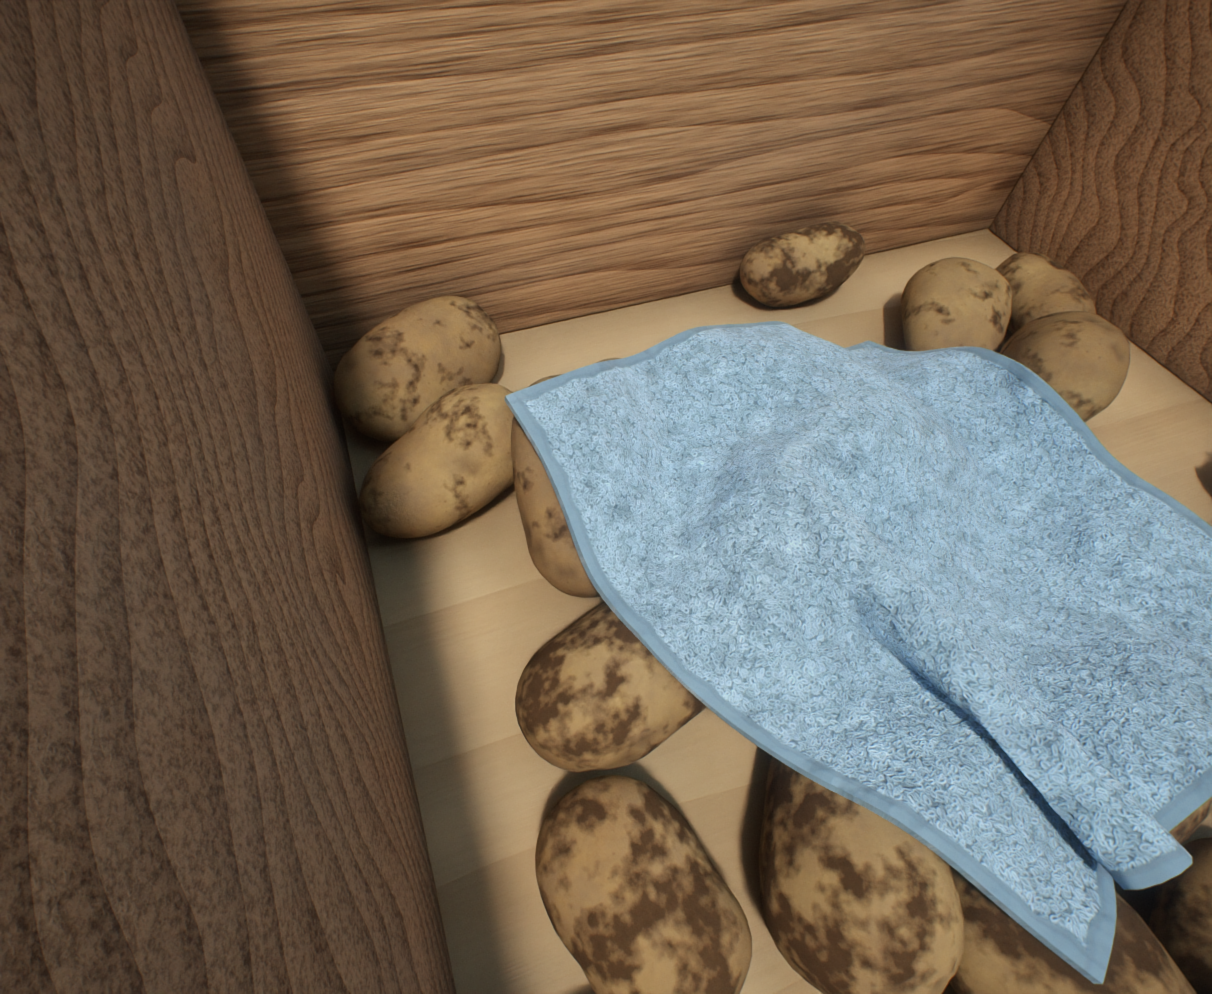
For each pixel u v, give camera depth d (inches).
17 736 2.60
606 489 11.65
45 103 4.57
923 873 8.32
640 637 10.55
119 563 3.73
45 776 2.68
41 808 2.61
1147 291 17.82
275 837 4.78
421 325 14.86
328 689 7.48
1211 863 9.45
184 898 3.41
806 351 13.81
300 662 6.70
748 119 15.51
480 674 12.58
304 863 5.19
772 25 13.92
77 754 2.91
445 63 12.38
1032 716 8.85
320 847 5.66
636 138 14.93
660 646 10.43
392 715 11.13
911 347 16.72
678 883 9.02
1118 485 13.04
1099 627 11.48
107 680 3.29
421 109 12.88
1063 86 18.04
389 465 13.02
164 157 7.13
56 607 3.06
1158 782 9.25
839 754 9.53
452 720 12.05
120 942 2.84
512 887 10.49
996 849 8.50
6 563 2.82
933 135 17.84
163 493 4.60
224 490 5.91
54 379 3.62
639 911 8.73
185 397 5.60
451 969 9.75
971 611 11.77
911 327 16.74
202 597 4.74
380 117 12.74
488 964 9.88
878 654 10.47
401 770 10.46
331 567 9.69
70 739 2.89
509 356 17.85
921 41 15.44
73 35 5.50
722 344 13.80
